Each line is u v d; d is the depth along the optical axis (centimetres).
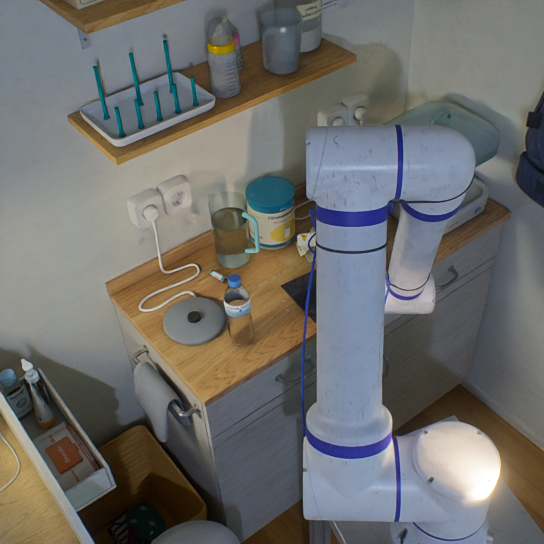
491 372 257.5
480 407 267.3
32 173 161.7
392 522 150.9
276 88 162.6
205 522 188.0
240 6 171.6
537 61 183.3
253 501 213.3
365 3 195.7
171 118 151.5
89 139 153.5
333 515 134.6
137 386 186.3
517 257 220.8
